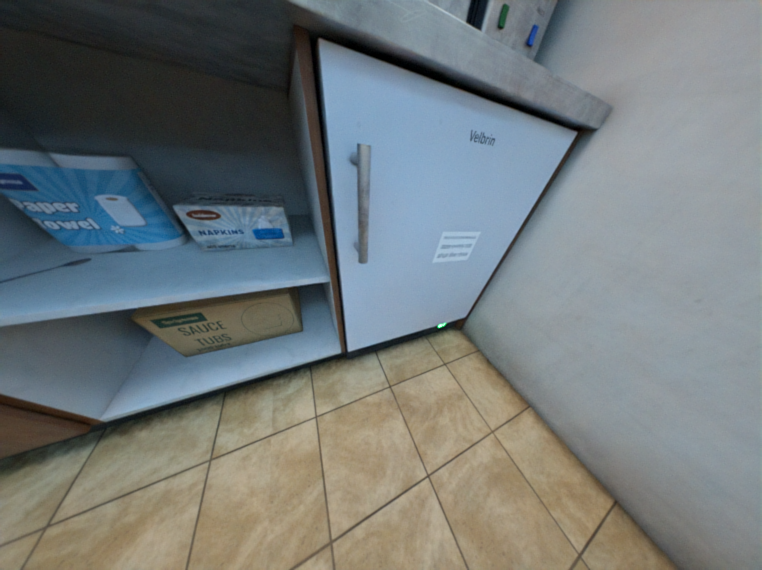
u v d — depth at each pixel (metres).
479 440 0.637
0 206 0.390
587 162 0.473
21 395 0.364
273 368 0.629
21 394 0.364
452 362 0.870
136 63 0.456
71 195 0.363
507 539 0.474
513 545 0.468
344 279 0.466
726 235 0.335
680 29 0.335
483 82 0.288
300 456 0.549
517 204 0.542
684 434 0.421
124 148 0.529
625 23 0.384
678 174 0.365
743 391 0.350
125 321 0.585
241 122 0.584
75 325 0.466
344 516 0.471
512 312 0.742
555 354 0.630
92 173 0.356
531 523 0.501
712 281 0.355
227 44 0.295
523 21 0.439
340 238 0.389
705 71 0.323
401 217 0.415
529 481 0.568
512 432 0.669
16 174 0.325
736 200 0.321
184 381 0.564
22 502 0.429
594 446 0.582
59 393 0.414
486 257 0.661
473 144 0.371
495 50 0.266
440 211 0.447
